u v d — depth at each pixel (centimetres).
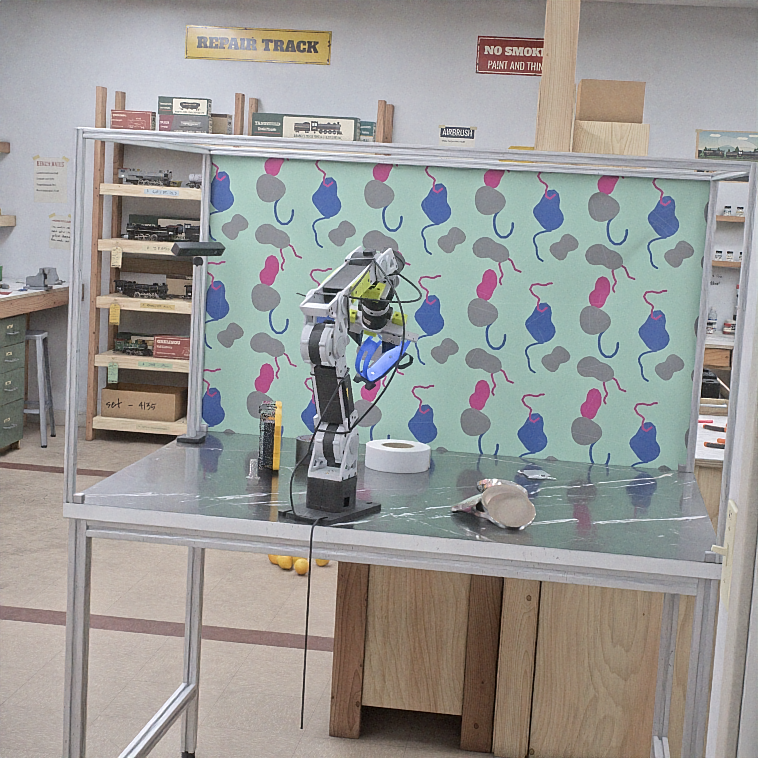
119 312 826.9
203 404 376.4
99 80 857.7
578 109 536.0
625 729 393.9
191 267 862.1
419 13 827.4
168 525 282.4
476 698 399.4
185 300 838.3
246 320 371.7
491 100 828.0
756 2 780.3
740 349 260.7
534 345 360.4
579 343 358.5
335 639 402.8
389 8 829.3
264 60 842.4
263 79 844.3
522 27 820.5
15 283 843.3
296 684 447.5
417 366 365.9
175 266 863.4
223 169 367.8
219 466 330.3
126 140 301.0
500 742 397.9
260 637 492.0
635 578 270.4
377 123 793.8
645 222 352.2
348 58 836.1
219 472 323.5
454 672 400.2
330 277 285.0
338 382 280.8
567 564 270.3
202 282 370.5
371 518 286.4
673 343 354.7
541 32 819.4
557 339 359.3
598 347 357.8
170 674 450.1
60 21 856.5
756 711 140.7
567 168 352.2
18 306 769.6
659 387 356.6
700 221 350.1
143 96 855.3
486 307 361.2
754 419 138.1
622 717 393.6
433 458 355.6
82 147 275.9
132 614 509.8
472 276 360.8
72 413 282.8
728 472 263.8
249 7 840.2
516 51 822.2
